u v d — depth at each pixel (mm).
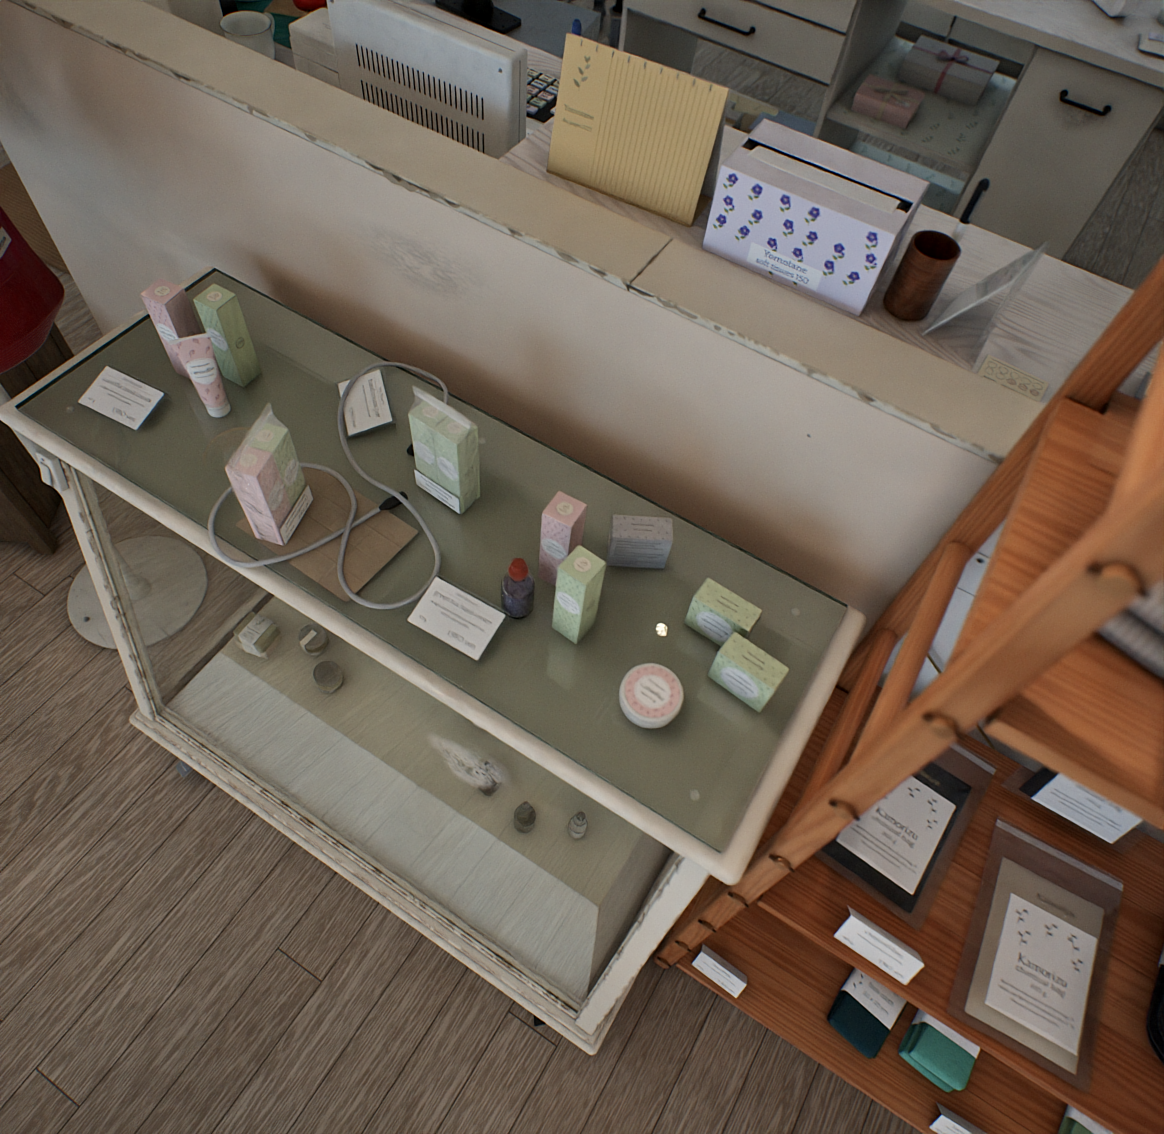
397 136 1041
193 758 1599
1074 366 1193
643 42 2727
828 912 997
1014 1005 933
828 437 929
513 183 1007
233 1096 1411
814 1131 1447
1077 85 2051
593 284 956
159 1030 1454
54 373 1116
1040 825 1075
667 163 970
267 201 1176
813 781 907
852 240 878
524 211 979
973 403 863
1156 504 358
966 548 855
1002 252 1327
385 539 1002
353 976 1522
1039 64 2063
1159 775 507
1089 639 556
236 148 1129
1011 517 620
